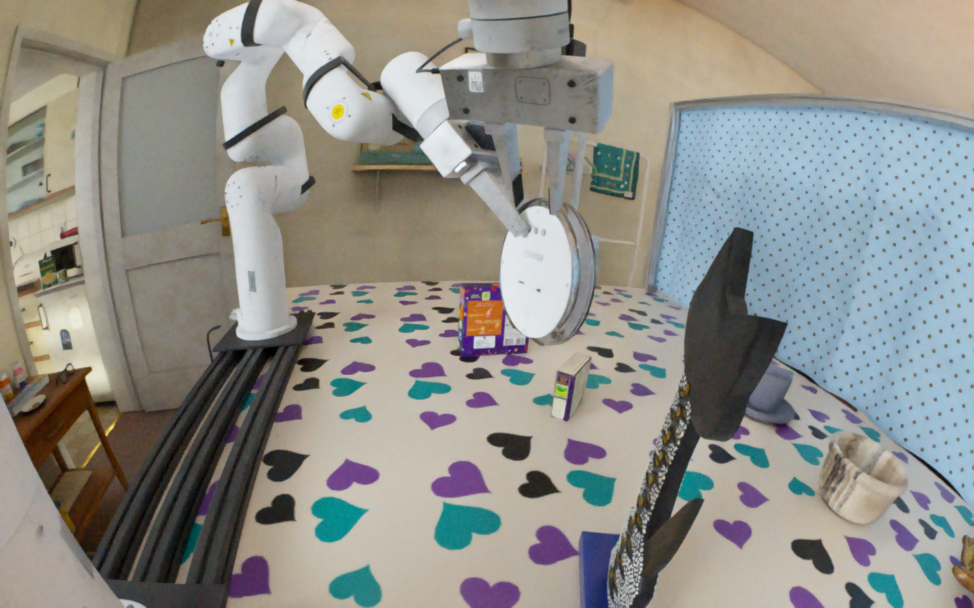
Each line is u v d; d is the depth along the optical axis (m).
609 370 0.753
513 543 0.379
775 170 0.838
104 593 0.147
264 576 0.305
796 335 0.888
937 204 0.433
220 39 0.356
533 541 0.383
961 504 0.426
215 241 1.598
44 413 0.673
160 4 0.860
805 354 0.878
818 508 0.437
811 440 0.591
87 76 0.817
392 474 0.450
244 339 0.665
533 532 0.393
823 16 1.106
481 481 0.454
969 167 0.324
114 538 0.265
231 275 1.714
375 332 0.826
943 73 0.818
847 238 0.696
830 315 0.788
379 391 0.611
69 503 0.866
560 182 0.354
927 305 0.512
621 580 0.283
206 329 1.795
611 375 0.735
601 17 1.633
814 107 0.637
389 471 0.453
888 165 0.520
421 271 2.188
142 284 1.527
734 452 0.543
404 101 0.420
